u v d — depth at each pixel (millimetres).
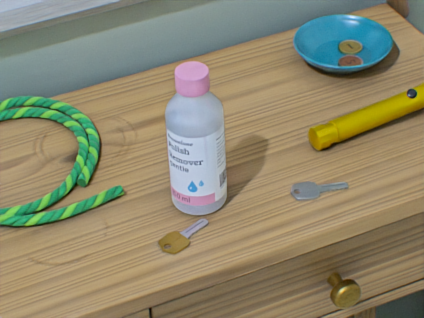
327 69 1115
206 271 926
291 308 1022
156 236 959
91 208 991
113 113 1101
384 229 1015
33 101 1109
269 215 974
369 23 1172
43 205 986
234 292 978
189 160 937
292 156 1036
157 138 1066
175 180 960
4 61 1111
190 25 1181
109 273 926
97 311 898
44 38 1115
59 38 1123
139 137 1069
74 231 968
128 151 1053
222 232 959
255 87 1125
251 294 988
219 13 1188
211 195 963
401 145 1043
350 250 1011
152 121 1088
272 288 996
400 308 1612
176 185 963
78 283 919
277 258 952
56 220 980
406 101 1058
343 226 965
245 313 999
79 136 1059
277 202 987
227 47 1185
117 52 1161
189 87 904
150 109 1103
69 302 902
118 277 922
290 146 1048
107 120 1092
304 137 1058
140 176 1023
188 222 971
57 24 1113
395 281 1064
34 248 954
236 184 1008
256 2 1200
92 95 1126
